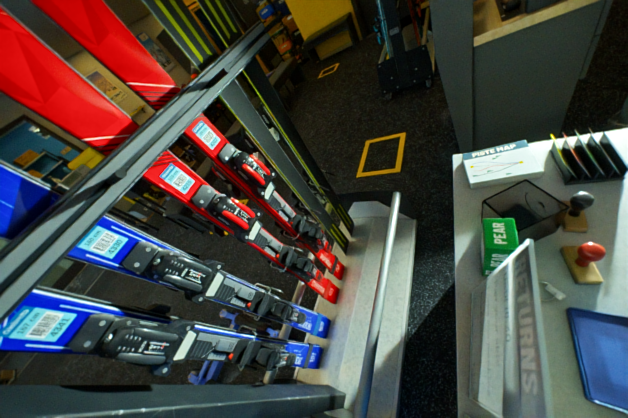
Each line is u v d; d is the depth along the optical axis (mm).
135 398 380
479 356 298
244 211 564
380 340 1006
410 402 940
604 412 255
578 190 395
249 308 645
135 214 3437
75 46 3949
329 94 3370
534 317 181
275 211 744
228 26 588
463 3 847
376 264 1220
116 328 372
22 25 313
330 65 4183
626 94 1253
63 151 6235
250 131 666
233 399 508
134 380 1808
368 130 2292
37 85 319
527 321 190
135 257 410
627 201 354
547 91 1016
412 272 1154
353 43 3937
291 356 749
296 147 873
